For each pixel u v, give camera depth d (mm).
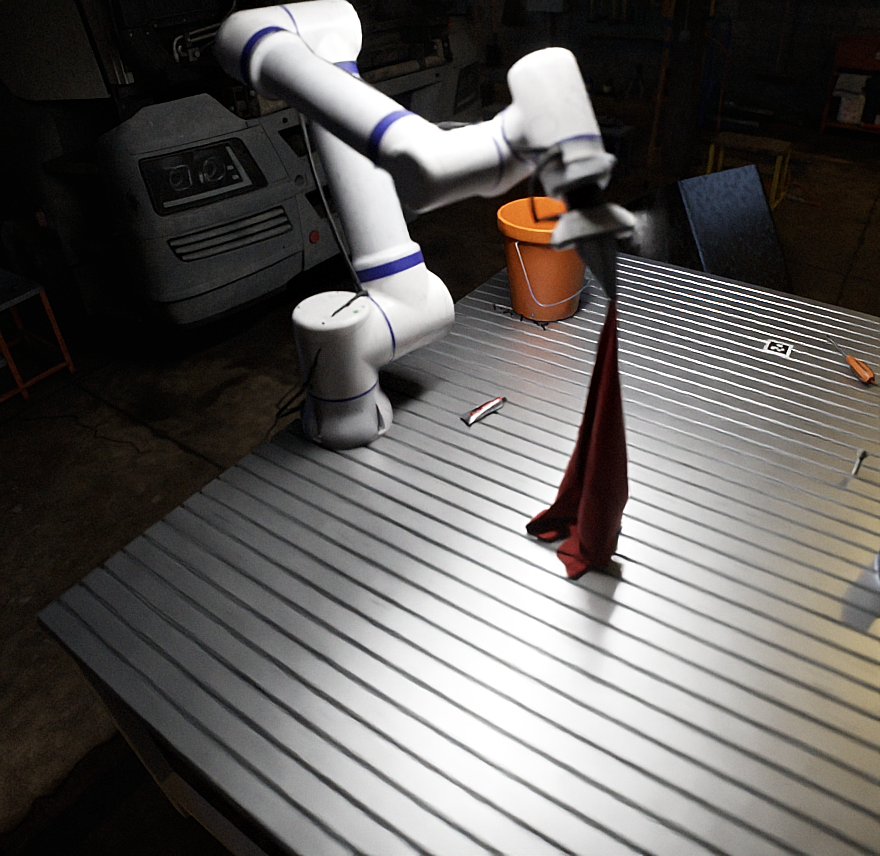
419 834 817
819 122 6976
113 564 1208
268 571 1184
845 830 780
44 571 2269
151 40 2306
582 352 1712
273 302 3834
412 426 1500
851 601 1058
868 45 5874
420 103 3529
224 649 1055
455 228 4594
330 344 1318
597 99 7942
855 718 897
